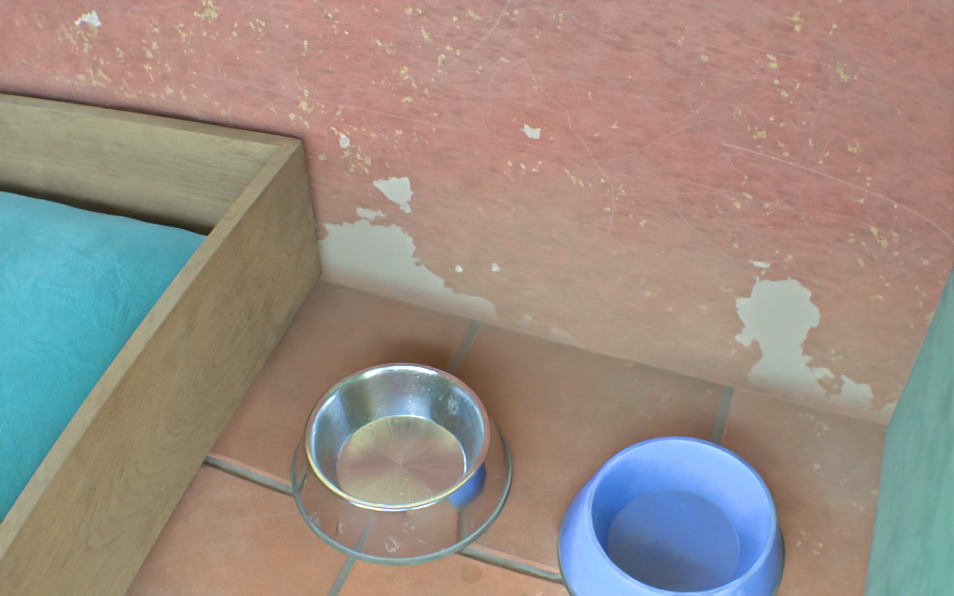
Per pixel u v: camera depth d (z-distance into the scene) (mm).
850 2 597
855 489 790
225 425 853
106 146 915
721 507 772
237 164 870
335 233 935
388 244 918
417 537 737
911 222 690
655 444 768
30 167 981
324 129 850
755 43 648
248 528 772
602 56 703
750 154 710
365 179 873
